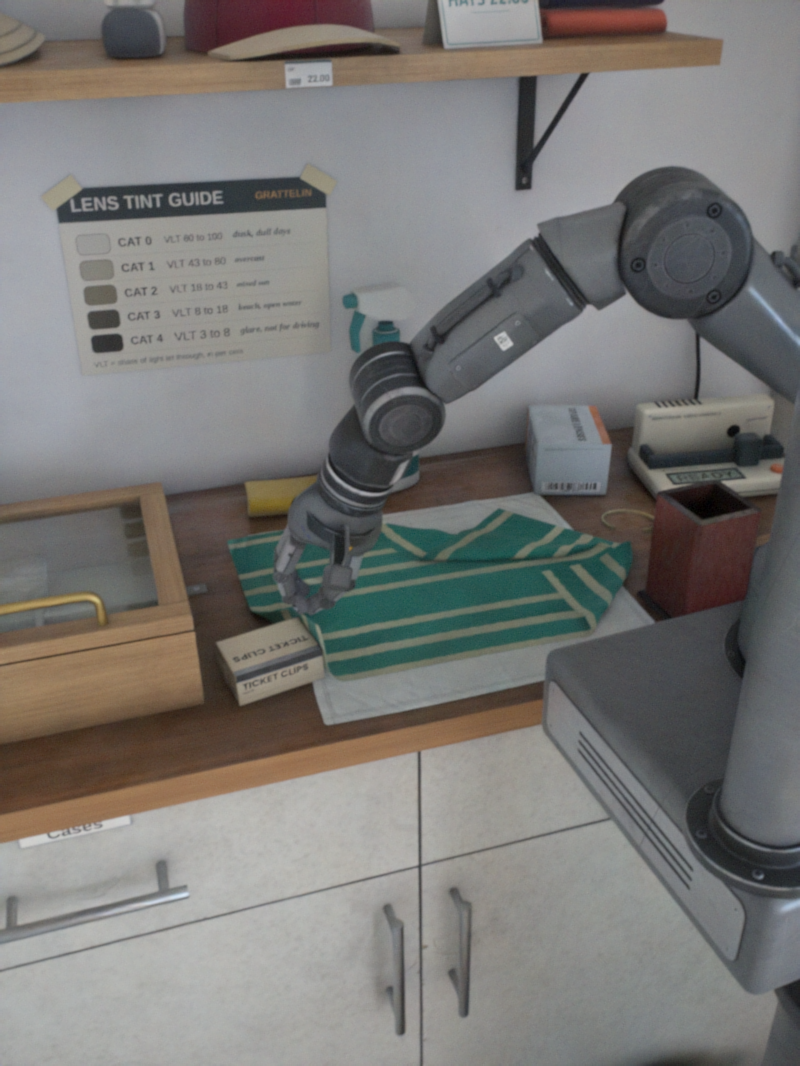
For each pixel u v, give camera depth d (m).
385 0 1.121
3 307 1.156
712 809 0.609
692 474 1.285
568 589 1.111
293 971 1.067
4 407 1.210
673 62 0.969
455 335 0.743
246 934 1.021
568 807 1.071
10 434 1.227
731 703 0.718
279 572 0.889
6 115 1.068
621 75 1.236
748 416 1.329
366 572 1.146
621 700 0.722
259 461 1.338
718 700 0.721
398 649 1.023
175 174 1.143
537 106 1.224
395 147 1.198
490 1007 1.197
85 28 1.052
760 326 0.724
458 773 1.001
